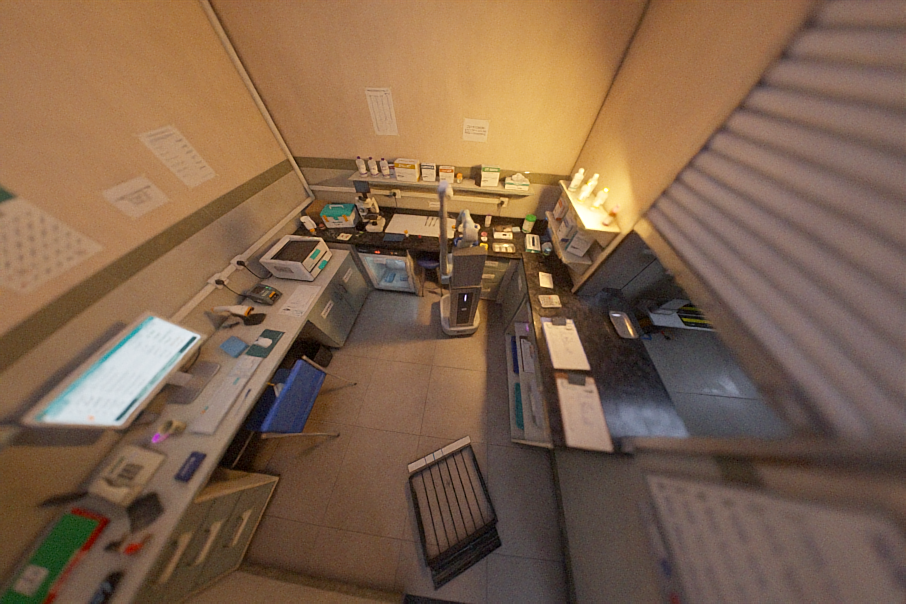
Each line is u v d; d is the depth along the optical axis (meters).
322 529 1.284
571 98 1.327
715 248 0.625
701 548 0.574
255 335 1.368
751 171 0.553
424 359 2.032
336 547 1.237
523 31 1.117
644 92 0.988
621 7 1.004
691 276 0.686
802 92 0.457
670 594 0.600
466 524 1.324
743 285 0.549
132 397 0.905
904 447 0.296
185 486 0.881
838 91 0.398
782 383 0.455
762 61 0.520
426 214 2.181
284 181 1.788
